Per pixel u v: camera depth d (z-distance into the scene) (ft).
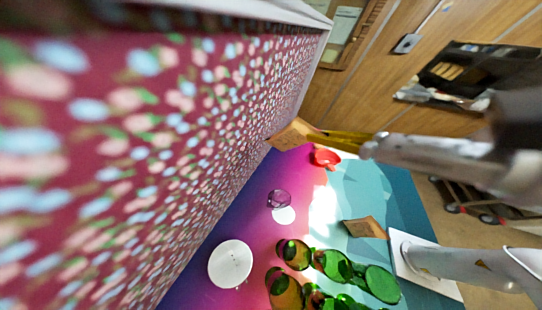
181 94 0.435
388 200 2.077
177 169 0.585
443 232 3.805
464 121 3.671
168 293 1.216
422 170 0.514
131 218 0.490
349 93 4.100
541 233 3.715
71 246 0.359
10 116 0.203
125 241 0.516
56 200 0.292
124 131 0.343
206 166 0.794
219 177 1.052
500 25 2.376
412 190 2.248
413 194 2.192
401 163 0.551
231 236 1.575
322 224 1.747
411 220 1.873
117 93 0.298
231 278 1.208
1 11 0.167
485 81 5.897
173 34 0.339
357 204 1.990
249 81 0.773
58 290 0.383
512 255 0.934
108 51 0.258
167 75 0.371
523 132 0.277
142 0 0.254
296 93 2.403
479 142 0.422
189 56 0.401
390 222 1.831
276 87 1.255
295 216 1.796
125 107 0.322
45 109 0.227
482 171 0.408
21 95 0.203
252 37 0.615
